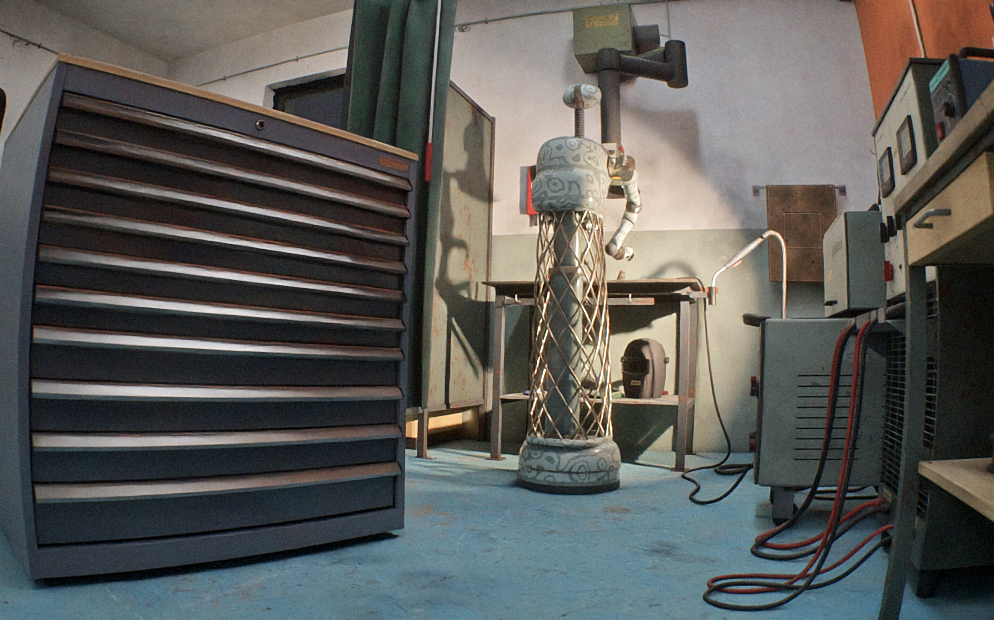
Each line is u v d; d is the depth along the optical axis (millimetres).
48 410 1013
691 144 3538
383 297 1658
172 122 1218
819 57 3293
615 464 2397
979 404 1014
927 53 2050
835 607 1069
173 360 1236
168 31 4623
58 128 1037
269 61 4746
